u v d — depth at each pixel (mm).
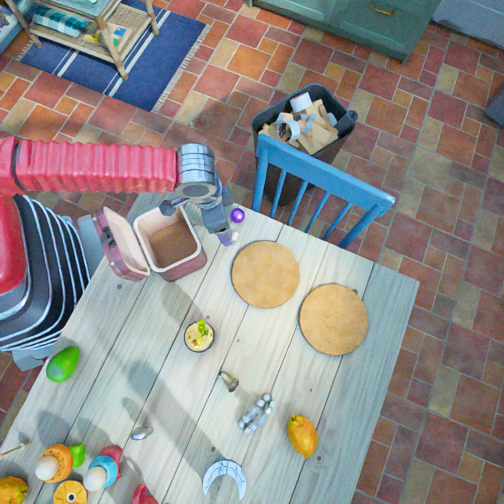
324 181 911
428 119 2032
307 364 907
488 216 1883
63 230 1374
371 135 1981
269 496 820
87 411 850
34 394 854
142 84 1993
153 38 2087
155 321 917
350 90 2058
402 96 2067
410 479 1519
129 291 934
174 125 1937
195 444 843
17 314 1013
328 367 907
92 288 932
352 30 2035
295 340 922
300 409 877
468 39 2223
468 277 1784
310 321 925
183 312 927
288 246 989
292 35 2151
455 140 2003
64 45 2046
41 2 1645
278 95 2023
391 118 2020
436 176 1932
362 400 889
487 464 1548
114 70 2011
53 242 1212
